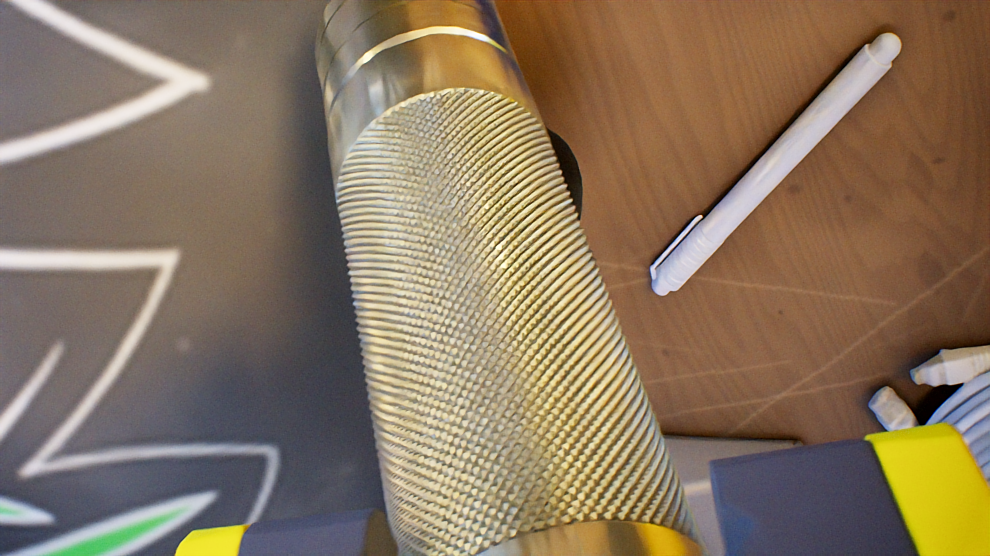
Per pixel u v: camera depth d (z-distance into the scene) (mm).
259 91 188
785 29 372
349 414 200
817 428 487
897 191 399
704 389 491
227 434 195
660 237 444
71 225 185
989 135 375
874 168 396
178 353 189
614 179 432
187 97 186
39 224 185
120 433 193
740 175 414
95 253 185
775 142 395
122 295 186
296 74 189
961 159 384
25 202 185
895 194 400
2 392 191
